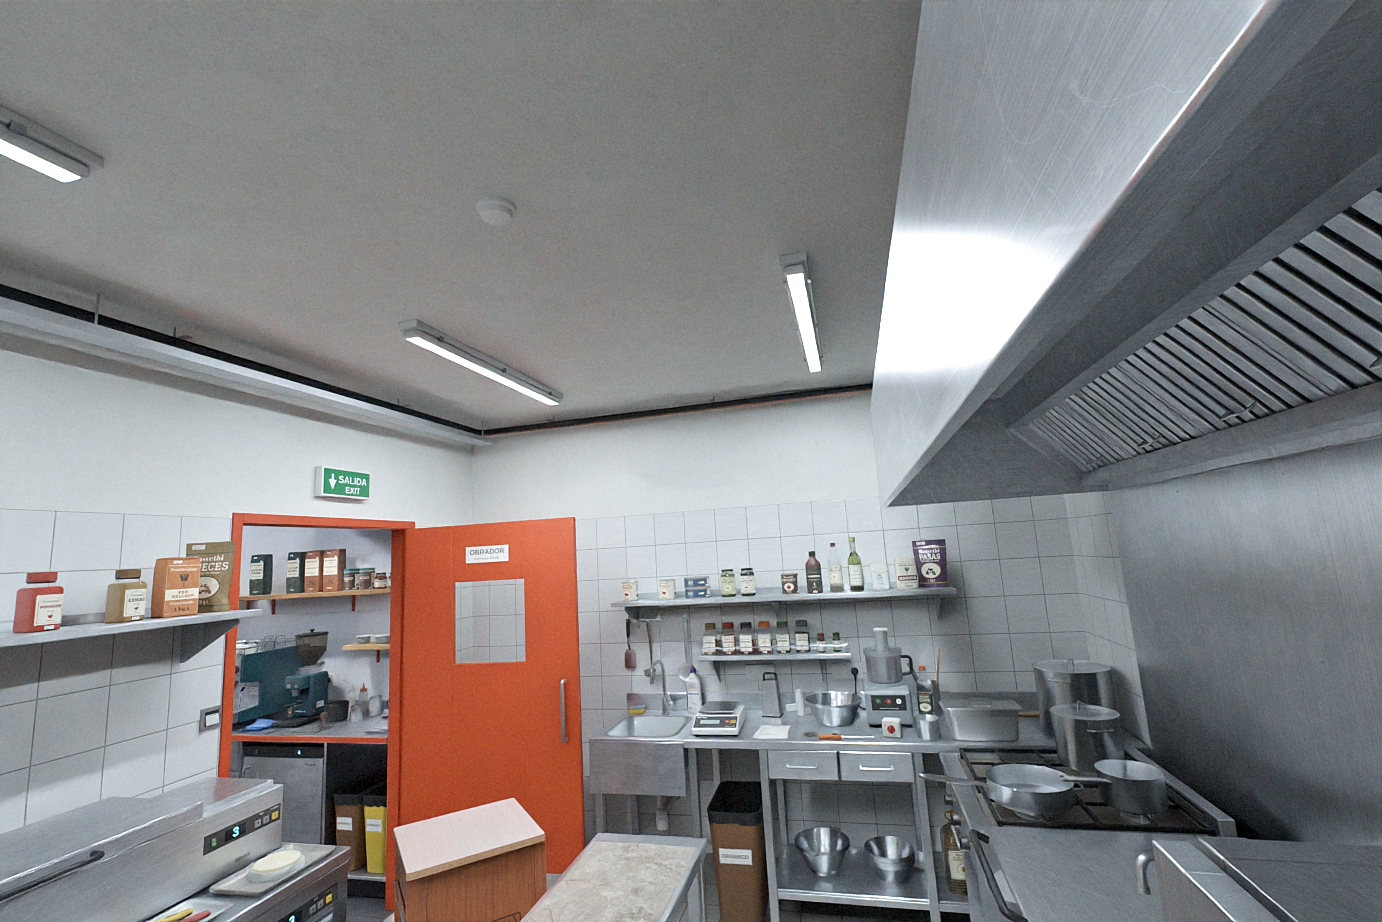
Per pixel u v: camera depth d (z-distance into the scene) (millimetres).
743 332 2760
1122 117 303
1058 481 2826
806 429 3782
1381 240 1001
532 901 2194
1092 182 343
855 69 1268
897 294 1360
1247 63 226
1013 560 3395
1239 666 1944
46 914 1549
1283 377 1396
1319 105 937
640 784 3149
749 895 3021
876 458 2934
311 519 2999
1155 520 2386
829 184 1667
